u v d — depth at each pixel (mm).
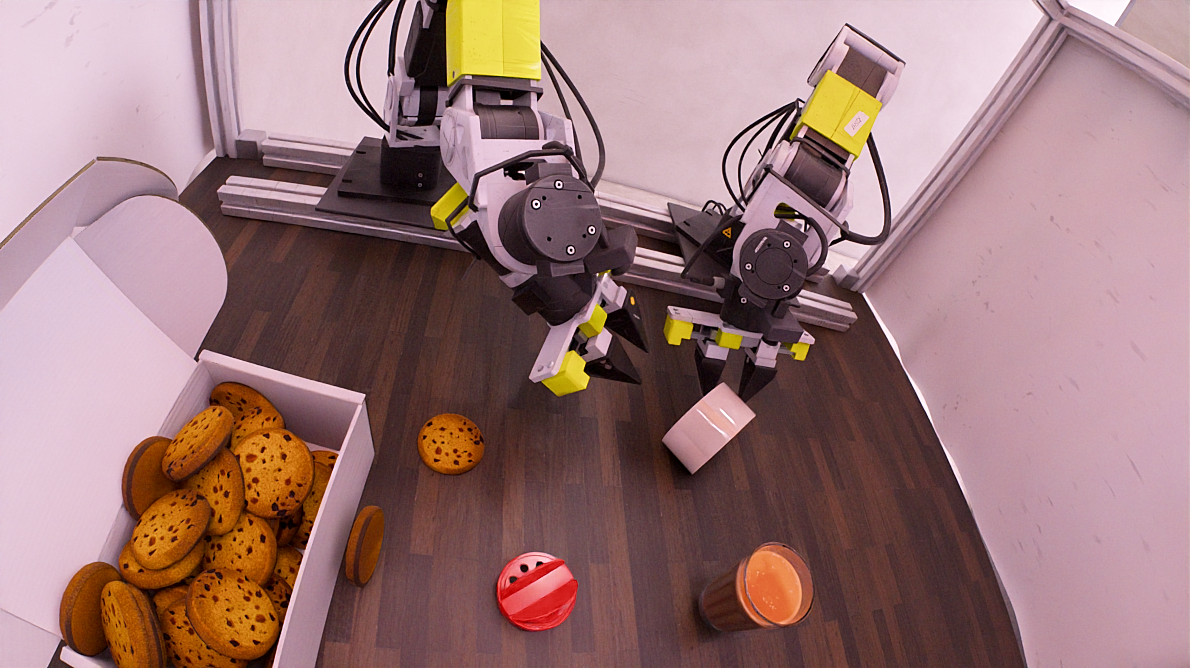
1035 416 560
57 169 253
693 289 697
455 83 318
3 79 154
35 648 108
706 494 492
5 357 139
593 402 521
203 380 294
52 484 158
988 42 1975
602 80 2237
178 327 262
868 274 898
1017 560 535
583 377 348
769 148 635
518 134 325
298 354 426
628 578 405
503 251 308
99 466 193
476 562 369
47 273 170
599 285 387
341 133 1260
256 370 301
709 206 2922
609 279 418
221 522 237
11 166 197
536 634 347
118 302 222
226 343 399
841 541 509
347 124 1290
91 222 194
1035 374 562
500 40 303
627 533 434
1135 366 415
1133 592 352
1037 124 565
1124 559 380
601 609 378
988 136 641
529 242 273
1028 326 589
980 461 642
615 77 2228
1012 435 593
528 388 503
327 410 330
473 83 299
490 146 294
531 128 330
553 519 419
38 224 131
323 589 282
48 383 167
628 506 453
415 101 467
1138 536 369
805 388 667
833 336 788
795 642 409
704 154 2624
